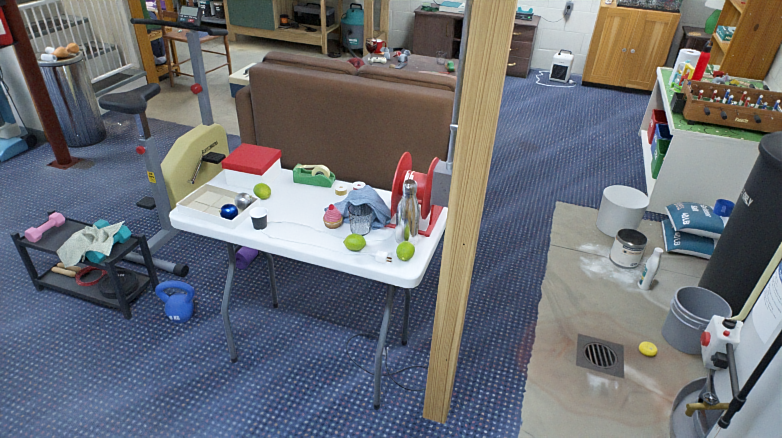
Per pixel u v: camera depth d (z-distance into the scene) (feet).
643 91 16.231
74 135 11.934
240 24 18.657
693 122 10.001
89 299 7.837
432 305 8.276
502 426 6.557
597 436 6.505
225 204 5.693
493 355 7.488
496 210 10.578
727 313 7.456
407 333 7.472
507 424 6.582
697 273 9.189
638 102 15.670
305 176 6.429
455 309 5.436
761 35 11.814
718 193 10.112
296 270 8.846
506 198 10.966
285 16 18.283
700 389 7.128
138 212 10.066
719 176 9.936
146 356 7.249
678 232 9.649
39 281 8.039
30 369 7.001
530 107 15.049
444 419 6.501
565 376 7.246
